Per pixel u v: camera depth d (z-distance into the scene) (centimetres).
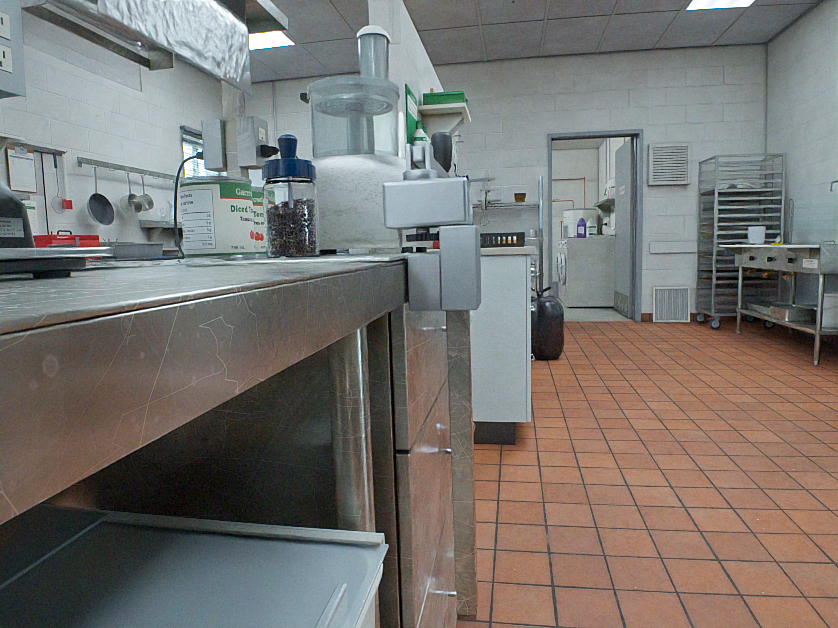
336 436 53.8
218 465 67.4
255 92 651.5
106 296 15.4
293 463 65.5
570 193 964.2
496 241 237.0
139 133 495.2
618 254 688.5
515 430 264.1
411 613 65.6
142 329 14.6
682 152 576.6
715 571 143.6
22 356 10.8
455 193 49.7
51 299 14.6
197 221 74.3
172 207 529.1
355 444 53.5
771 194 552.9
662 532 165.3
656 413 281.9
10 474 10.5
